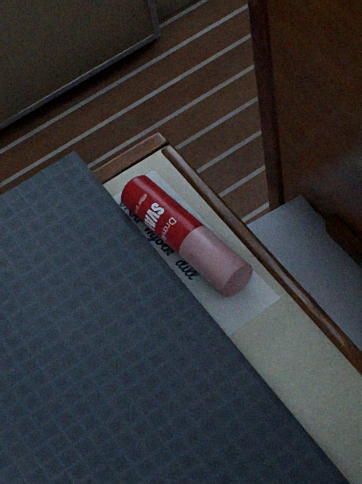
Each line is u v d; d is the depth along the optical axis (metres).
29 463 0.703
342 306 1.057
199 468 0.686
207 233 0.755
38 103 1.699
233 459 0.686
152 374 0.726
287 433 0.690
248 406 0.704
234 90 1.712
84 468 0.696
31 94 1.678
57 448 0.706
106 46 1.701
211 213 0.795
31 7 1.559
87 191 0.814
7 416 0.723
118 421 0.710
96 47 1.690
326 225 1.091
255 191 1.601
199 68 1.747
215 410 0.706
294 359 0.722
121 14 1.673
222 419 0.702
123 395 0.720
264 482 0.675
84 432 0.710
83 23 1.640
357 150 0.958
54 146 1.697
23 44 1.599
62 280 0.776
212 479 0.681
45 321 0.759
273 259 0.765
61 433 0.712
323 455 0.679
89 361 0.737
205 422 0.702
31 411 0.723
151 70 1.758
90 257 0.782
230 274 0.733
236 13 1.803
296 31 0.931
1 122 1.682
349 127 0.946
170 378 0.722
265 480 0.676
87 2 1.615
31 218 0.807
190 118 1.693
